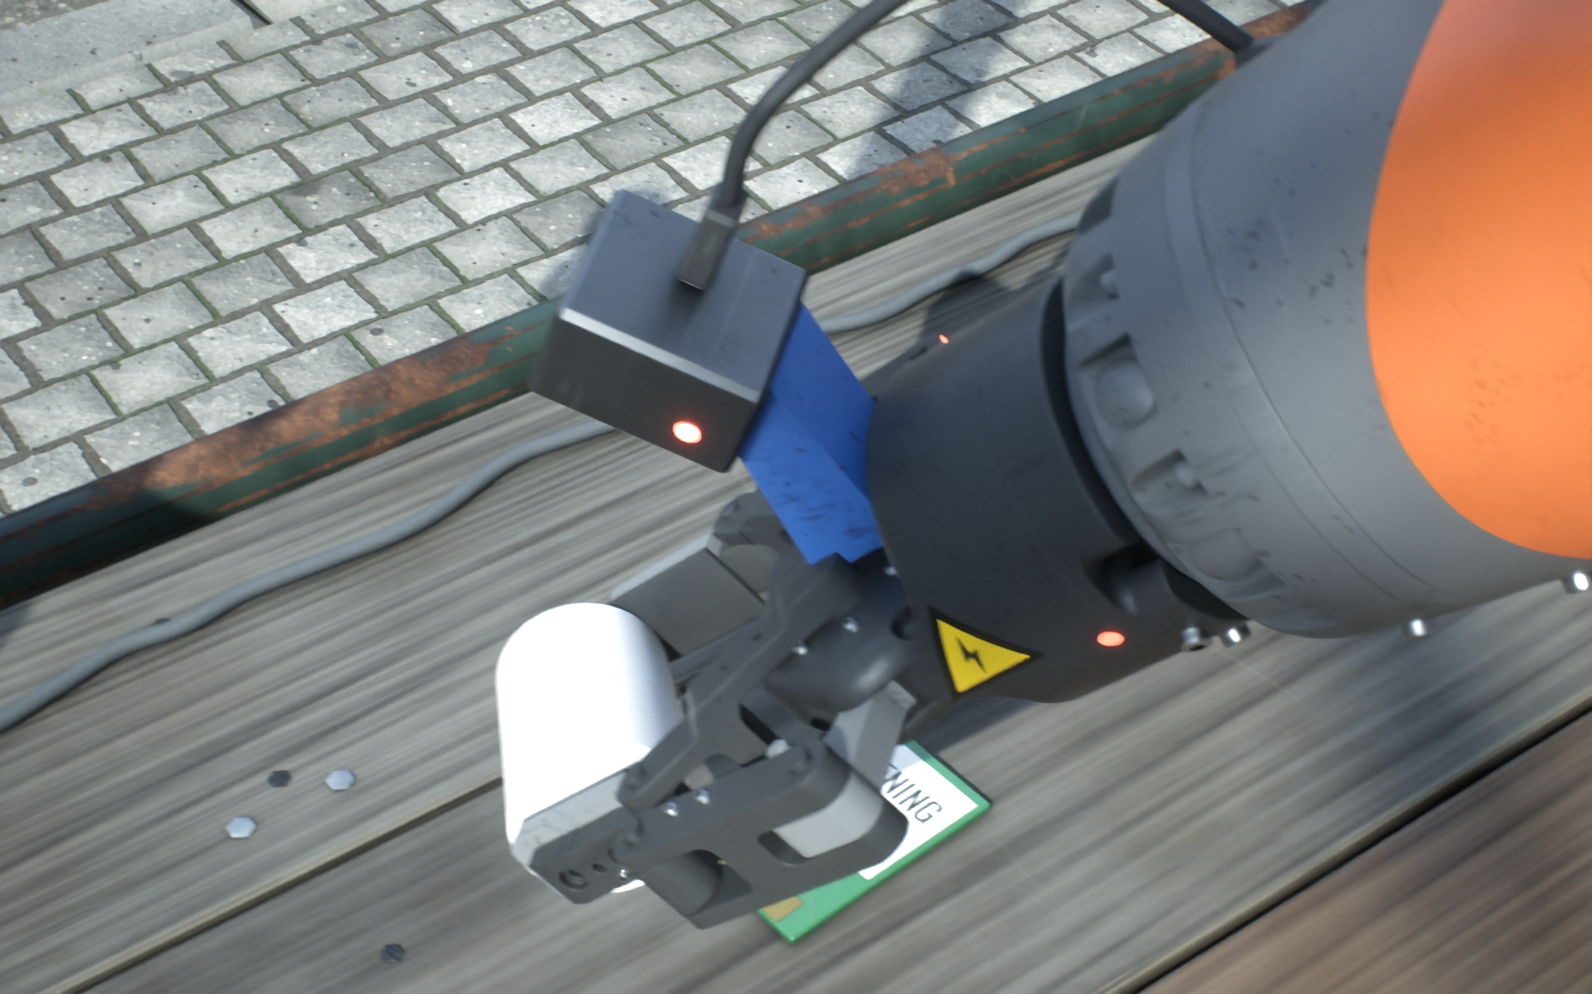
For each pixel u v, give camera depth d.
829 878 0.447
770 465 0.454
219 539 0.724
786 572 0.500
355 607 0.701
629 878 0.494
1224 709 0.671
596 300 0.435
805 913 0.611
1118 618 0.427
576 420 0.768
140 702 0.672
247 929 0.611
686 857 0.465
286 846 0.632
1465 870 0.626
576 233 1.964
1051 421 0.417
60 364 1.829
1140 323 0.392
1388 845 0.633
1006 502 0.424
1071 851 0.631
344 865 0.627
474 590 0.707
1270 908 0.626
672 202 1.999
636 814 0.480
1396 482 0.372
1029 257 0.837
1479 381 0.354
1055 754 0.658
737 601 0.549
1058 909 0.616
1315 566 0.391
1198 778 0.651
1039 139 1.020
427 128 2.085
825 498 0.458
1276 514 0.386
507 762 0.524
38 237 1.957
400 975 0.600
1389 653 0.688
